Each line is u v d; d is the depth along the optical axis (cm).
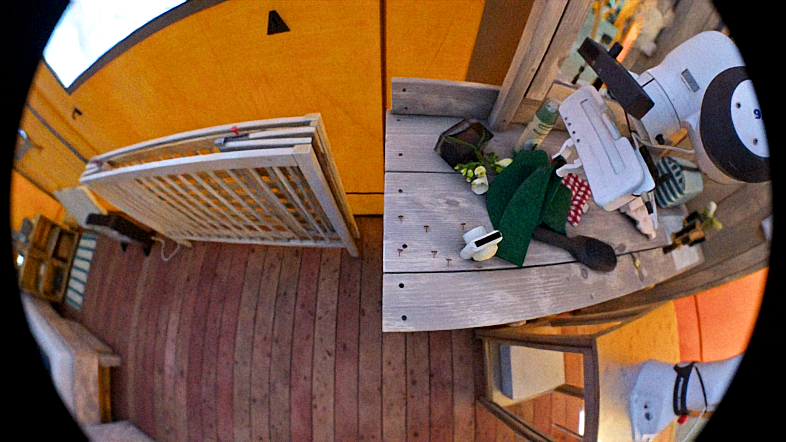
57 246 81.9
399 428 79.5
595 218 38.3
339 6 36.0
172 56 36.9
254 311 103.3
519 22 36.9
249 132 49.0
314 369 92.0
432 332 102.7
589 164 23.4
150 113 50.7
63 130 36.8
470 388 88.9
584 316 69.2
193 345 89.4
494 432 76.2
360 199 112.1
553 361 73.0
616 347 30.6
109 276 98.0
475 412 82.7
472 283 32.4
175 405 68.6
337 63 48.8
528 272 33.2
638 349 29.3
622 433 19.8
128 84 37.9
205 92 50.1
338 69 50.3
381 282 114.3
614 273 32.4
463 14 37.6
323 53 46.0
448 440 75.8
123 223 83.9
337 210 70.8
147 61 34.8
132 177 45.7
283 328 100.5
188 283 106.3
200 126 61.5
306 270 115.8
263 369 89.4
